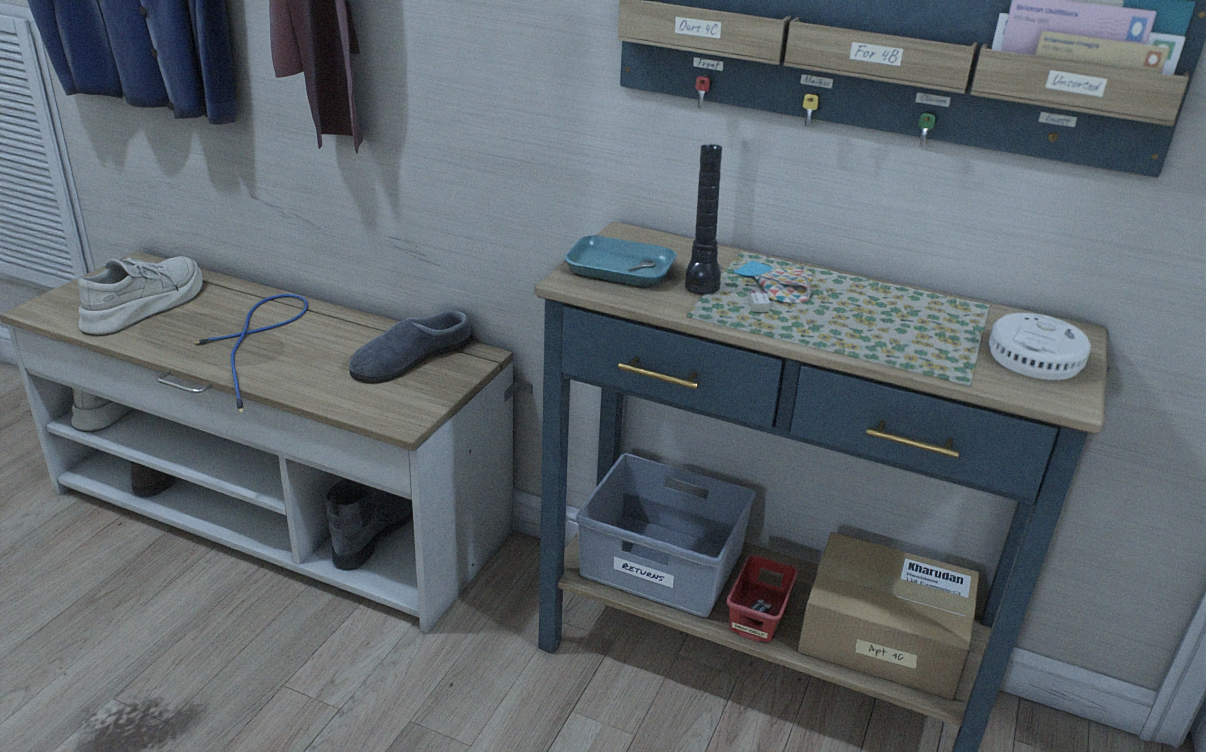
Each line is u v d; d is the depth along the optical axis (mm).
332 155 2082
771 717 1928
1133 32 1403
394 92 1954
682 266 1716
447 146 1962
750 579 1945
